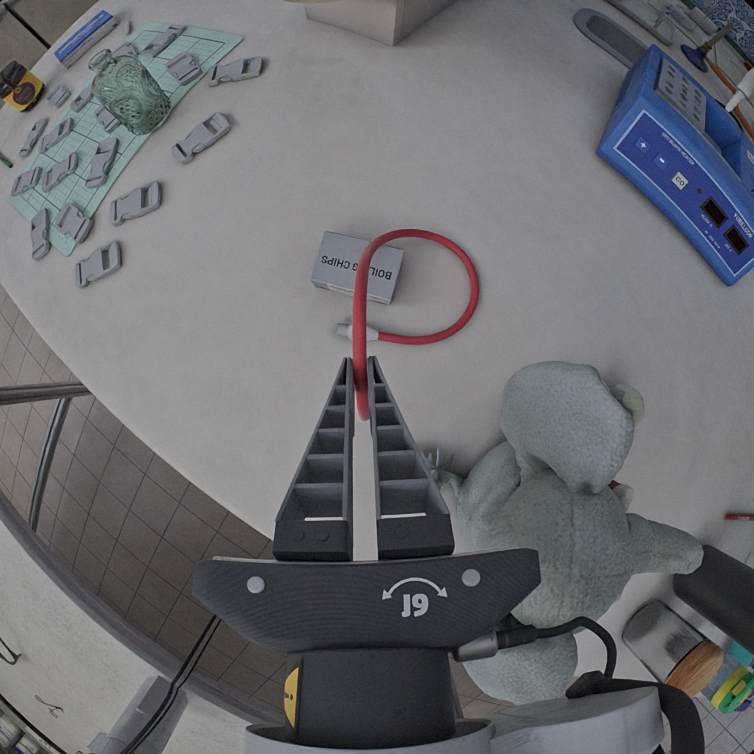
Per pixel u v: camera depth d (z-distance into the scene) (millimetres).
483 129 313
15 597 414
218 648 1262
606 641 88
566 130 313
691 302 322
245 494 325
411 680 72
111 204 303
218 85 307
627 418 141
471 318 320
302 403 322
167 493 1232
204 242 315
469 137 313
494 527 184
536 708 82
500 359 322
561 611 139
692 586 287
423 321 320
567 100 311
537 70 309
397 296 319
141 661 418
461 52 308
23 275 312
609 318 321
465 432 324
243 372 320
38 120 293
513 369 322
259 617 88
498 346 322
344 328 308
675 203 286
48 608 414
